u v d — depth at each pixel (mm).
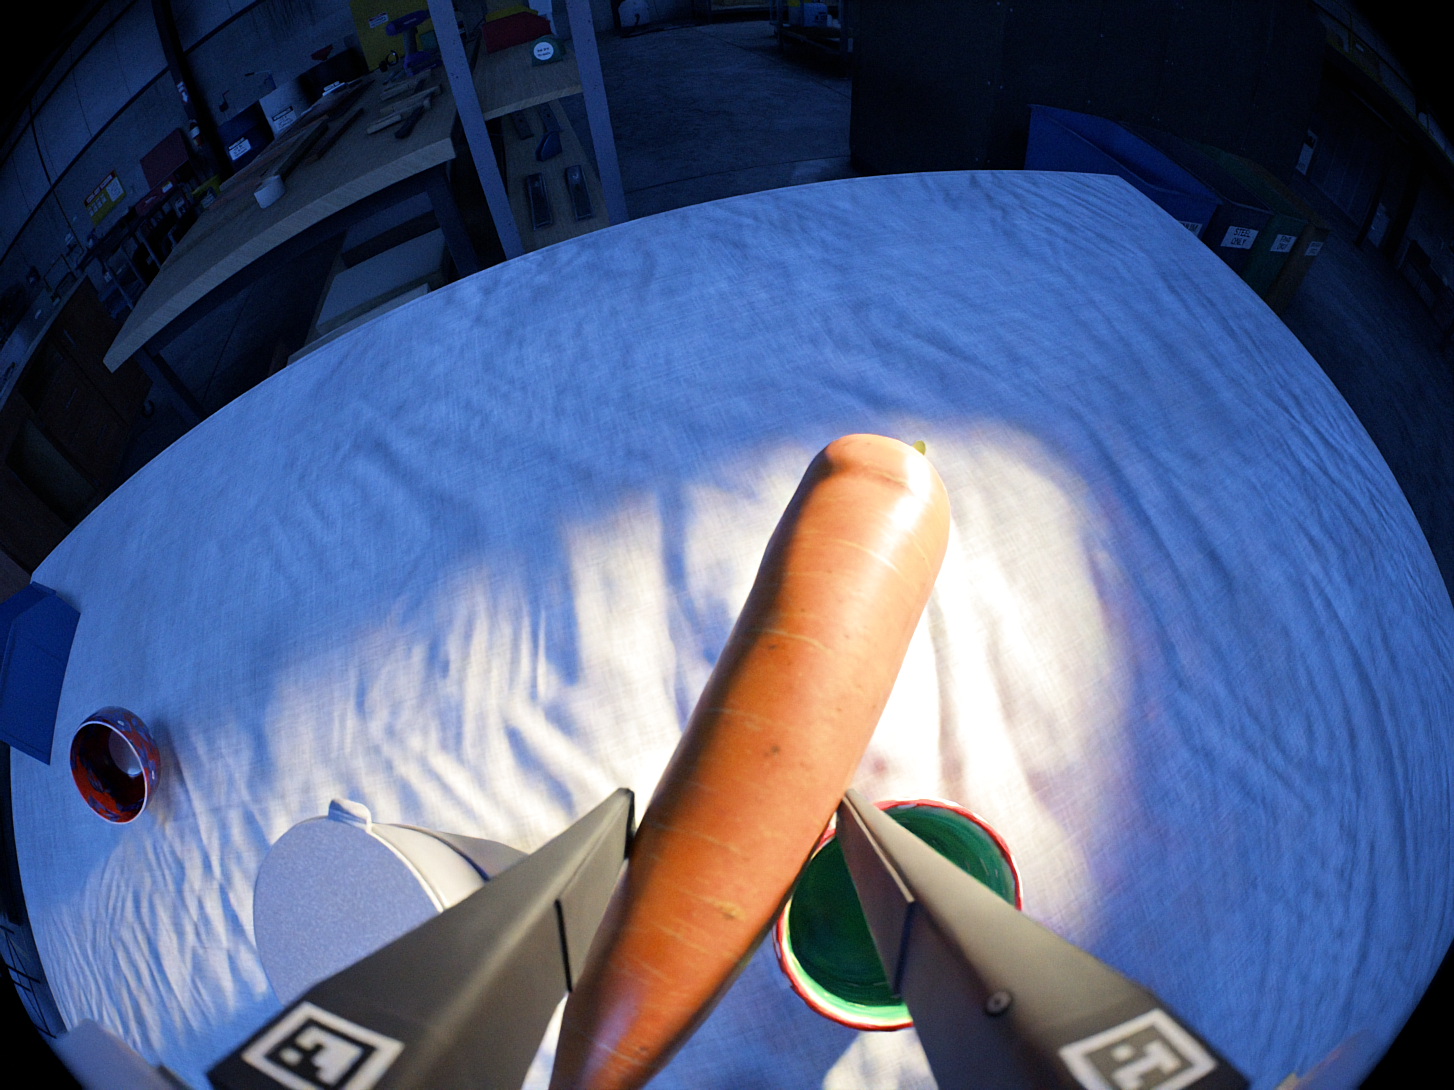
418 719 284
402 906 118
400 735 279
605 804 129
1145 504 319
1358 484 311
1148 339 400
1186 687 257
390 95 1072
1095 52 1056
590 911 91
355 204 767
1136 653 272
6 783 865
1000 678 276
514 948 59
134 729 229
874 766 261
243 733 278
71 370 1191
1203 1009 154
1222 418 354
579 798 262
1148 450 340
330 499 366
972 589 301
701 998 101
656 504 341
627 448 363
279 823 250
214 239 752
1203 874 201
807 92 2898
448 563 331
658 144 2481
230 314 2283
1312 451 333
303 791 261
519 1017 54
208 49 2508
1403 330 1975
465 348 430
